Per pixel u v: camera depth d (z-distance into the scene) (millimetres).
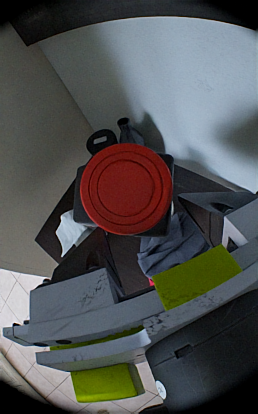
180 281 59
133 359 64
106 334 63
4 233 546
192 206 130
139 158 122
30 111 450
